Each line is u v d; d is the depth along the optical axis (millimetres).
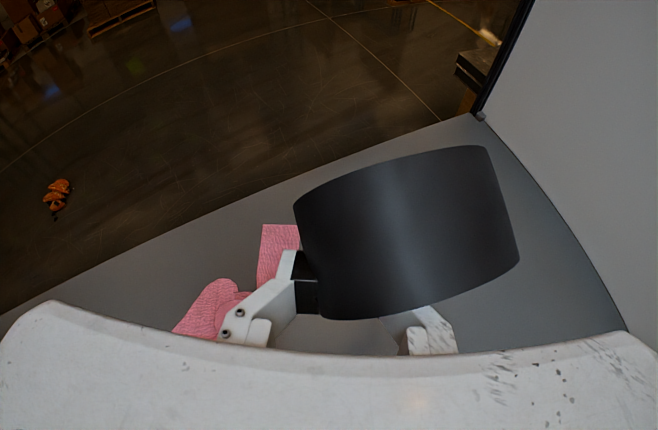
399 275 73
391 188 76
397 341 90
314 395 51
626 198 356
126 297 437
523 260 475
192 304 437
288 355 60
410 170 76
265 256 477
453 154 78
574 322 415
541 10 365
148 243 486
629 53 259
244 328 72
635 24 227
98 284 444
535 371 52
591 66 333
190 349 58
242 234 498
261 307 79
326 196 83
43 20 2786
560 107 429
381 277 75
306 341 418
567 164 462
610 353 52
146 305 433
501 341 410
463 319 431
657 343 321
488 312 434
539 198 538
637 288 364
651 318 335
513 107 538
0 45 2605
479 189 78
